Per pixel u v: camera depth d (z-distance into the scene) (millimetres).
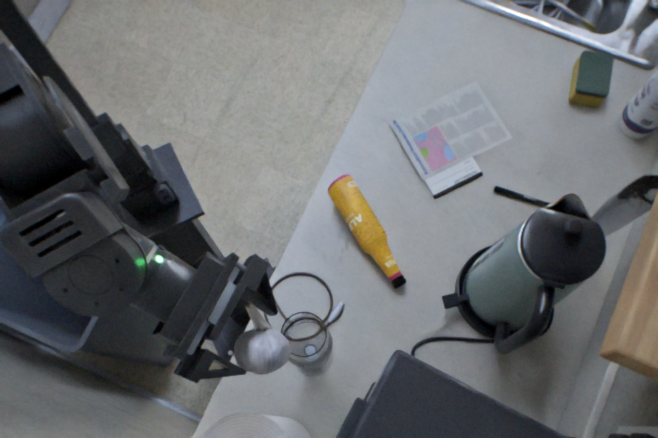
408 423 405
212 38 1887
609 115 823
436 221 791
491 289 652
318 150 1801
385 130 820
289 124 1820
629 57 837
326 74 1857
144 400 1465
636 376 607
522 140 815
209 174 1786
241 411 738
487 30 853
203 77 1857
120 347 1258
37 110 264
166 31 1893
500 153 811
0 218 1117
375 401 408
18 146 269
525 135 817
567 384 743
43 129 269
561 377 745
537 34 851
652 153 810
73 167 295
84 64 1869
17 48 523
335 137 1810
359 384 745
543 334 753
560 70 838
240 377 747
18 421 668
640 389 586
